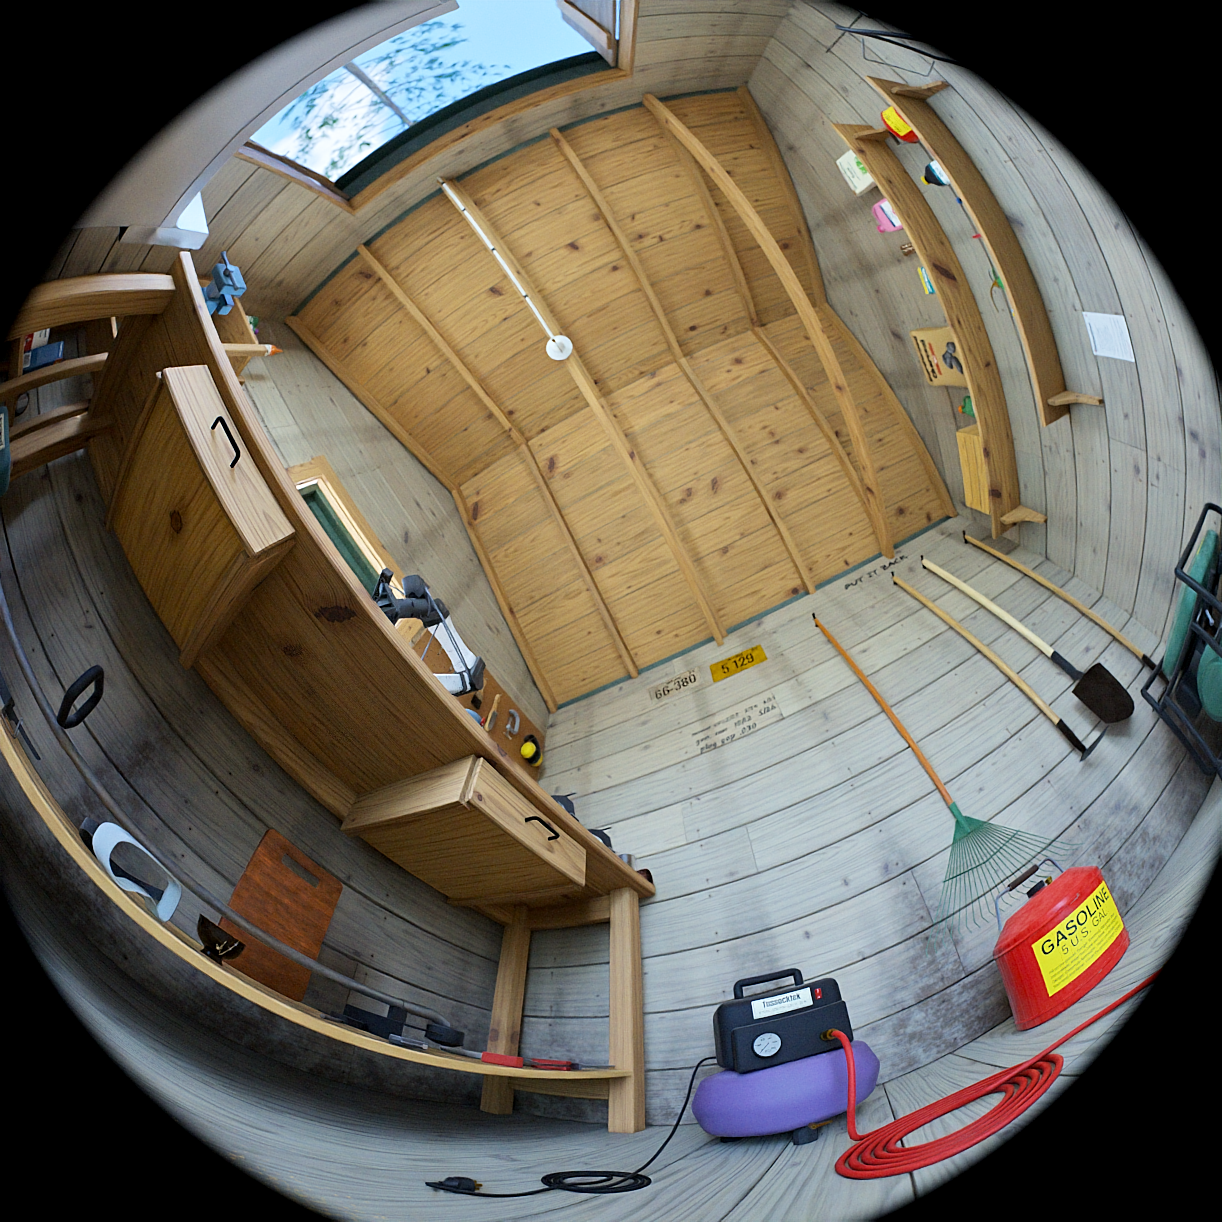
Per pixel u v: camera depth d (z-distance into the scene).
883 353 1.746
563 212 1.403
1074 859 0.416
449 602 2.092
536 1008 0.974
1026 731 0.828
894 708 1.292
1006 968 0.274
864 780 1.152
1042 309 0.505
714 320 2.056
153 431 0.374
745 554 2.278
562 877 0.922
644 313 1.976
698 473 2.302
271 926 0.444
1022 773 0.749
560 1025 0.889
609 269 1.724
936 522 1.957
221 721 0.734
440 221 1.290
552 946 1.198
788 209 1.414
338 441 1.653
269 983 0.353
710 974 0.882
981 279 0.712
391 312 1.627
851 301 1.681
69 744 0.187
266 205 0.544
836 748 1.326
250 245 0.683
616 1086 0.563
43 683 0.225
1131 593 0.614
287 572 0.647
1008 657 1.067
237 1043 0.238
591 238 1.555
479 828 0.815
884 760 1.163
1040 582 1.143
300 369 1.470
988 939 0.473
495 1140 0.291
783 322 2.063
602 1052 0.757
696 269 1.770
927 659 1.349
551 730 2.422
